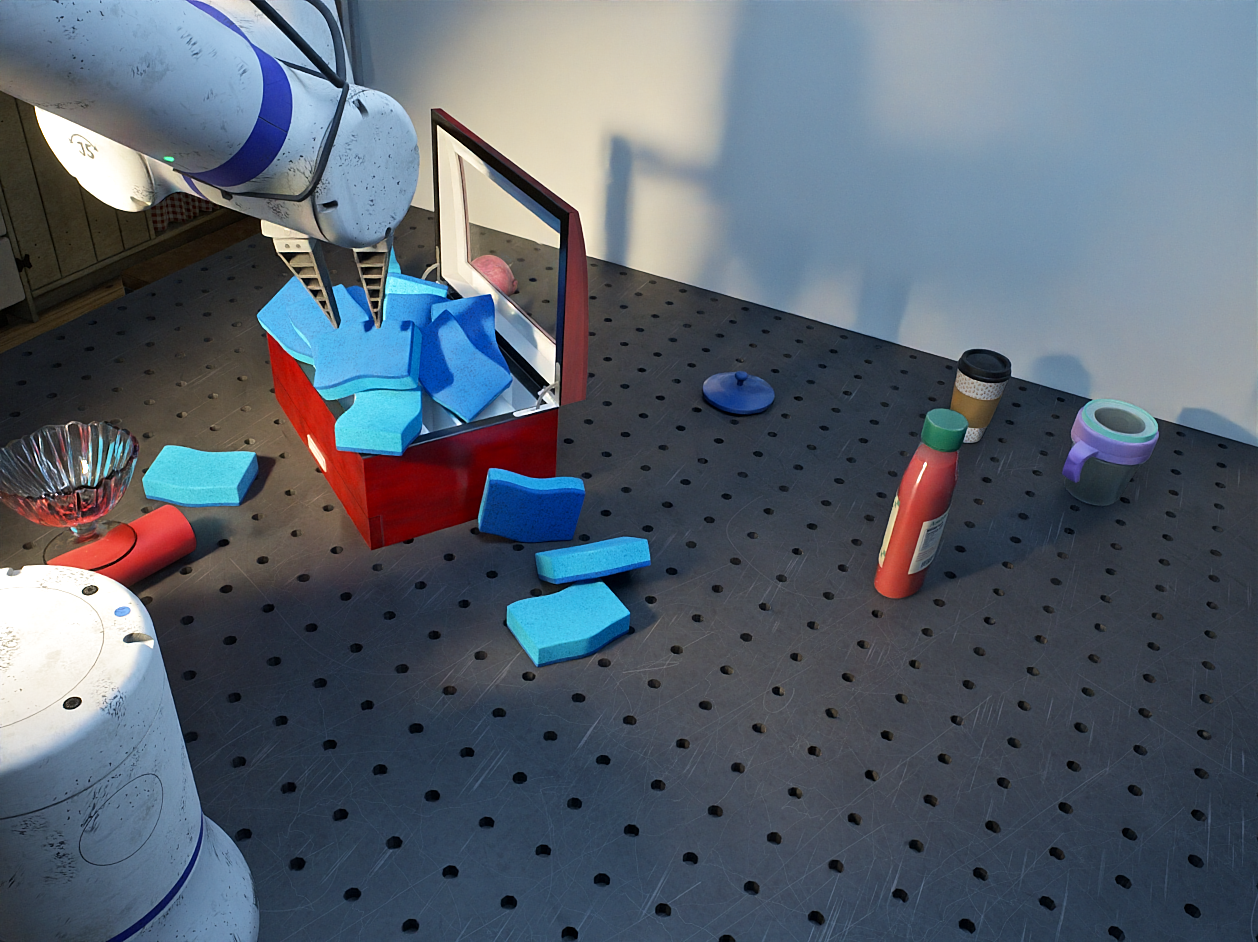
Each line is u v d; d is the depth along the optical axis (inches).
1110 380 56.13
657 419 52.23
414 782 33.93
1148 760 37.01
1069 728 37.93
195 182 27.45
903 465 50.63
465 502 44.00
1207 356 53.34
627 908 30.96
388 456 40.62
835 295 60.71
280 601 40.04
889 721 37.55
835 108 55.37
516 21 60.97
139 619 23.44
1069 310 55.25
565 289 40.79
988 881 32.62
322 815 32.69
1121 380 55.88
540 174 65.43
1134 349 54.77
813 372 57.17
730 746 36.09
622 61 59.32
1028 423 54.62
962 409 51.46
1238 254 50.39
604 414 52.23
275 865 31.21
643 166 62.02
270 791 33.25
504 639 39.34
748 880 32.01
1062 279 54.61
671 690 37.94
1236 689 40.17
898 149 54.99
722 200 60.87
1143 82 48.56
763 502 47.40
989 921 31.52
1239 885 33.19
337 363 41.29
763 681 38.64
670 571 43.48
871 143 55.46
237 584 40.61
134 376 51.74
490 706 36.70
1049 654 40.93
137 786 23.01
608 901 31.09
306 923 29.84
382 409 40.83
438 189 49.06
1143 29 47.52
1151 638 42.11
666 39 57.55
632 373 55.62
